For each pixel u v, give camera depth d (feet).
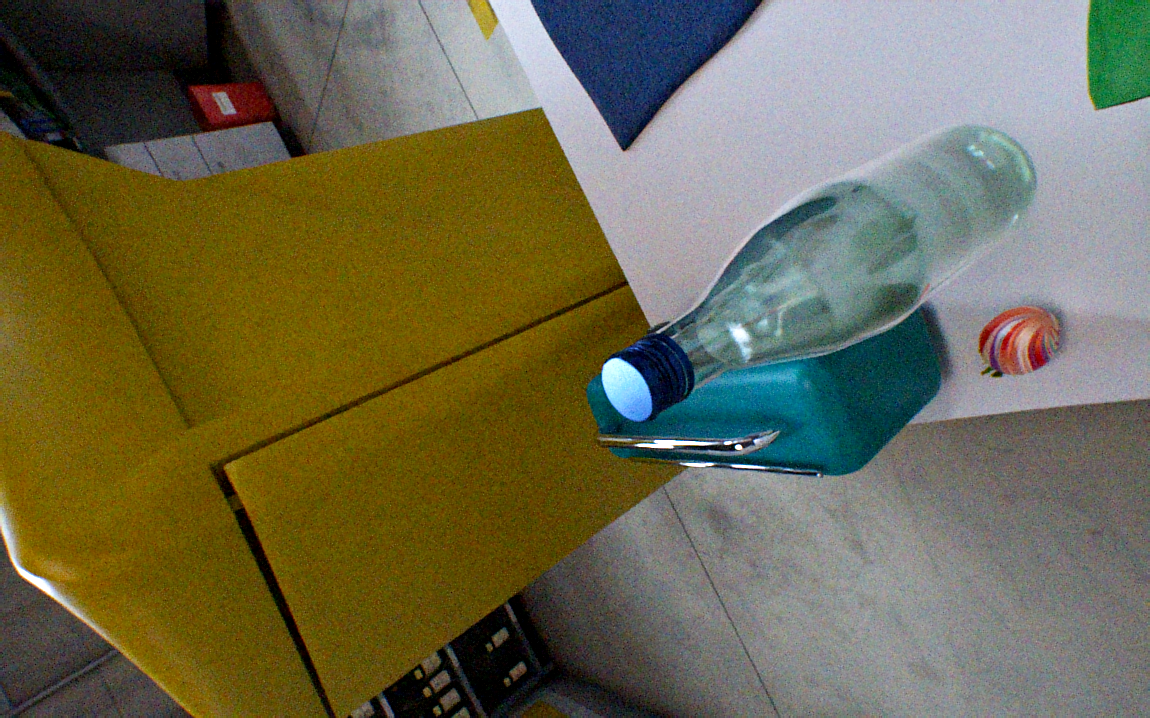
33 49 10.781
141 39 11.193
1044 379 1.379
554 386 2.595
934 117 1.331
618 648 9.697
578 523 4.250
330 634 2.774
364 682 3.510
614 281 2.790
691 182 1.884
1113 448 3.542
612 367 0.799
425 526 2.677
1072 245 1.249
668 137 1.881
